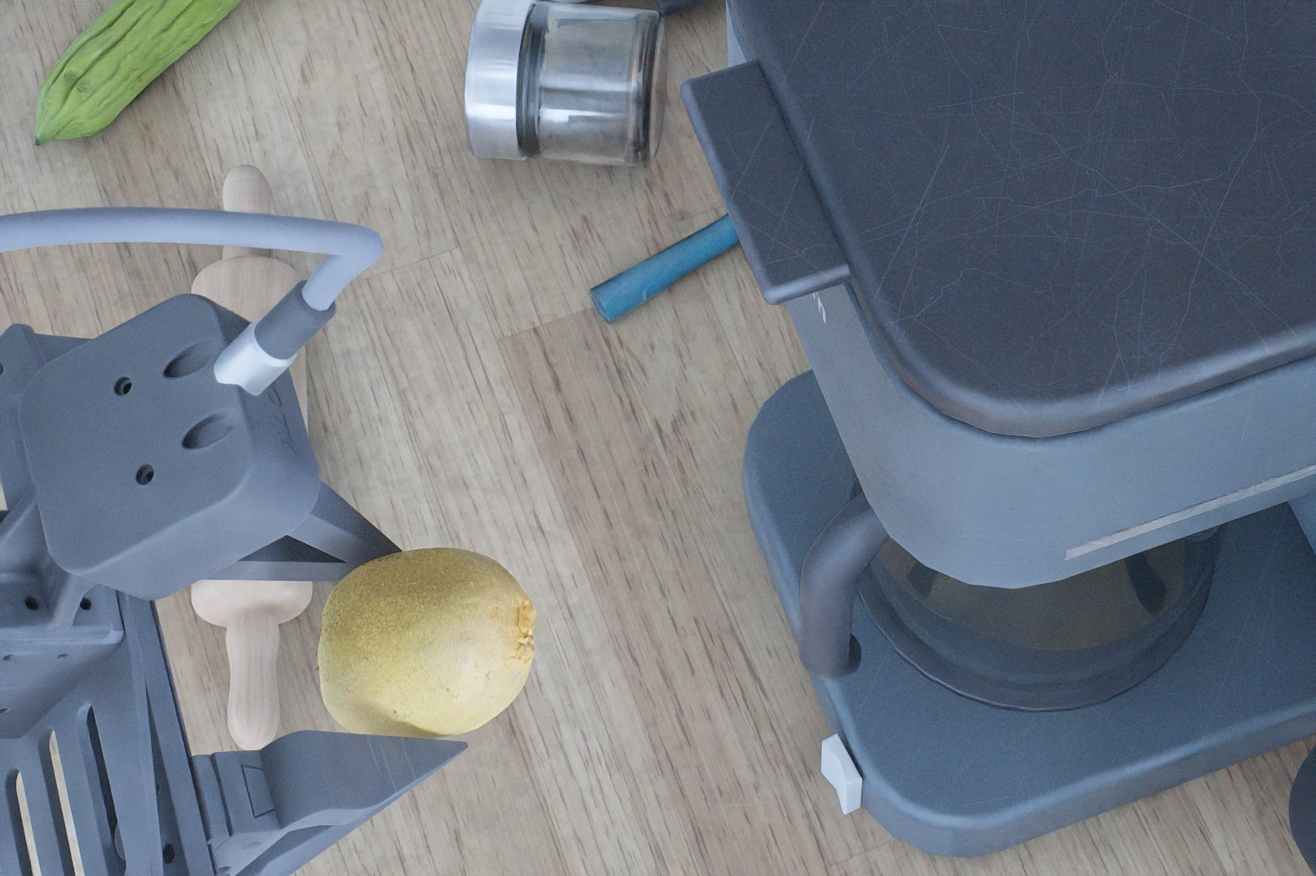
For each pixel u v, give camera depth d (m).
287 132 1.027
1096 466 0.613
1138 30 0.645
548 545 0.927
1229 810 0.876
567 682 0.898
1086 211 0.614
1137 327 0.597
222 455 0.478
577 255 0.996
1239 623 0.871
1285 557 0.885
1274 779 0.882
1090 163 0.622
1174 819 0.874
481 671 0.608
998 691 0.853
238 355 0.481
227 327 0.491
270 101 1.035
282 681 0.897
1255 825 0.873
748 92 0.639
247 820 0.544
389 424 0.954
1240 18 0.648
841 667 0.810
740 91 0.639
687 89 0.640
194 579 0.496
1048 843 0.868
